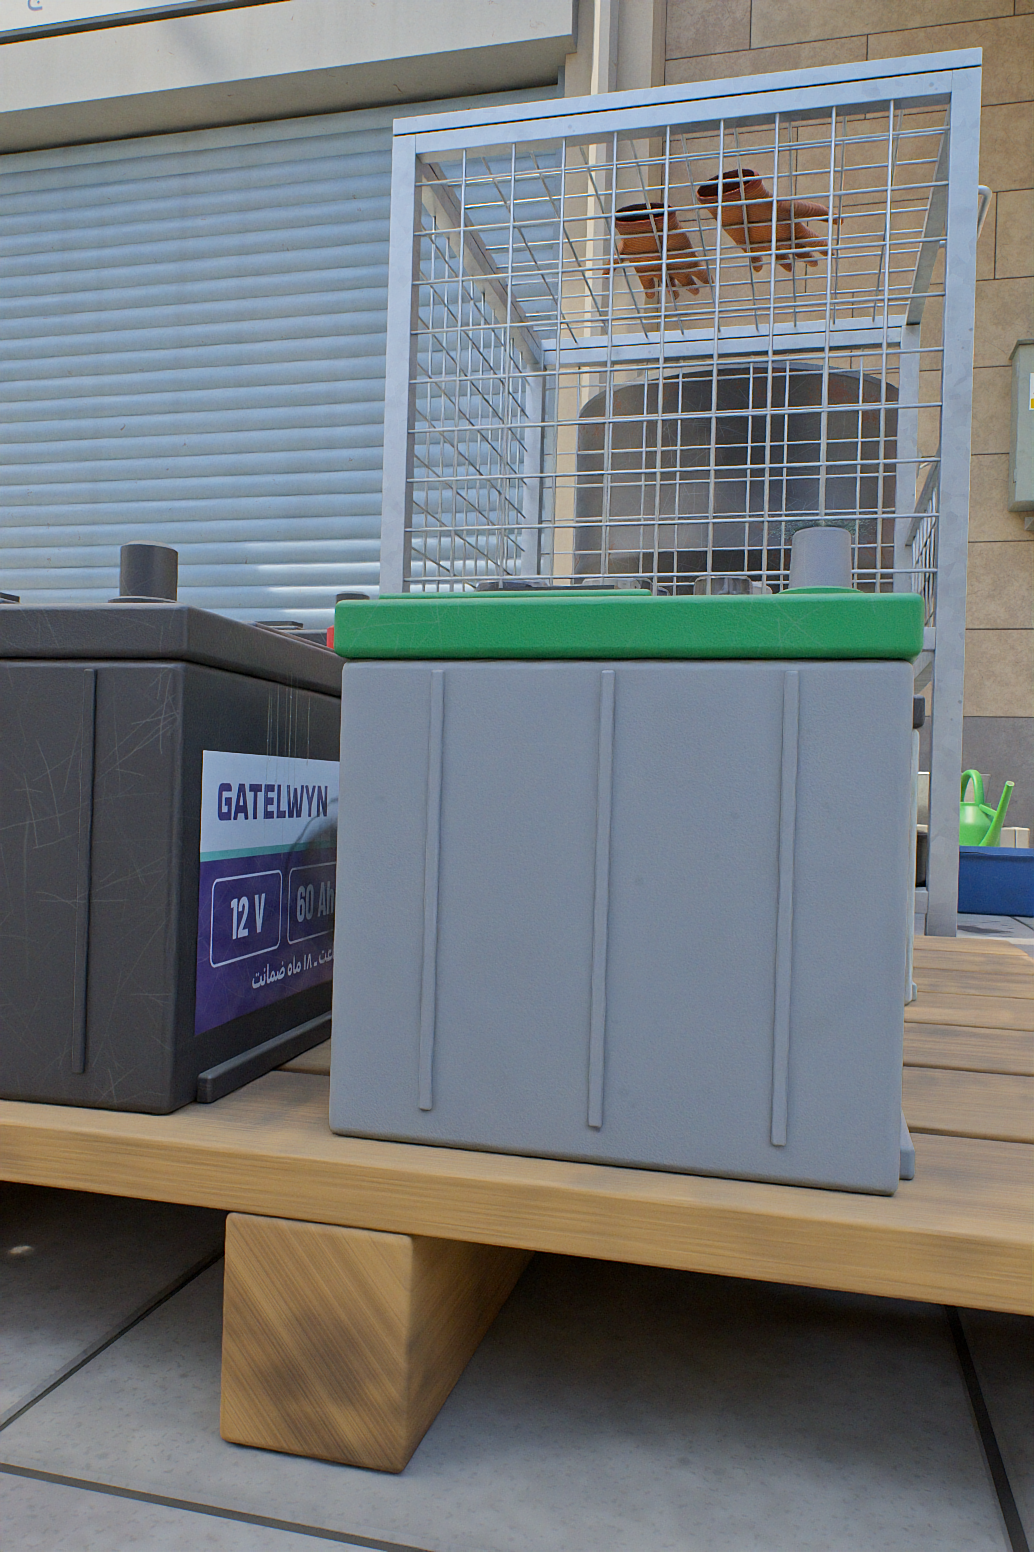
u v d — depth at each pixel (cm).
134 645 37.4
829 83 105.8
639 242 140.1
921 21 398.8
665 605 33.0
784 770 32.2
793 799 32.1
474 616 34.5
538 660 34.3
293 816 46.2
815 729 32.2
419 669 35.1
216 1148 34.7
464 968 34.7
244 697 41.7
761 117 107.7
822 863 32.1
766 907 32.5
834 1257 30.2
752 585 127.3
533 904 34.1
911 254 398.9
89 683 37.7
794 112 106.8
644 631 33.2
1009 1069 47.8
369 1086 35.4
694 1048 32.9
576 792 33.8
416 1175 33.1
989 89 393.1
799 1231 30.4
